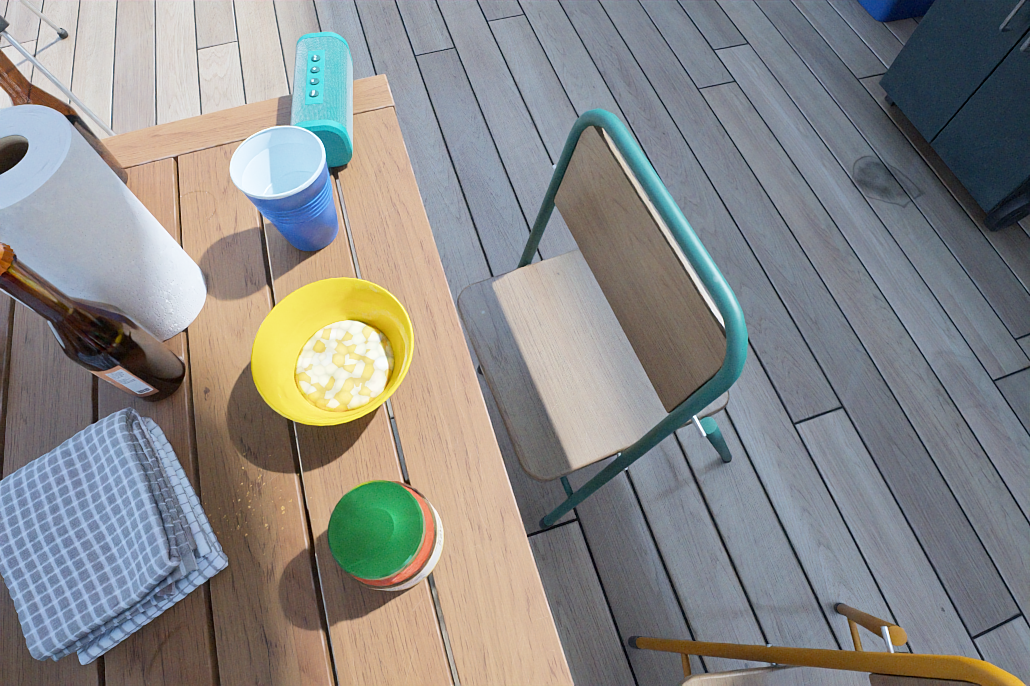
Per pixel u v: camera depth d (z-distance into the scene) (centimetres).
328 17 197.4
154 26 195.5
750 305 148.5
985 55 140.8
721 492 127.1
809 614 116.2
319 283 55.5
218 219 67.3
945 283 152.7
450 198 162.3
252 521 52.2
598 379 90.9
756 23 200.0
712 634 114.4
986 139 147.2
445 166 167.5
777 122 178.1
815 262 154.9
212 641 48.5
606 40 193.8
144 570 43.7
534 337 93.9
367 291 56.1
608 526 123.6
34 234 42.4
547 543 121.8
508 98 180.4
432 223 158.3
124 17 197.4
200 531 49.1
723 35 196.7
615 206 72.5
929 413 136.1
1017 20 130.6
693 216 160.9
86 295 50.1
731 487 127.7
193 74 184.0
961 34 145.2
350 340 56.8
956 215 163.4
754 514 125.1
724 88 184.4
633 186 68.6
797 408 136.1
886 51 195.4
